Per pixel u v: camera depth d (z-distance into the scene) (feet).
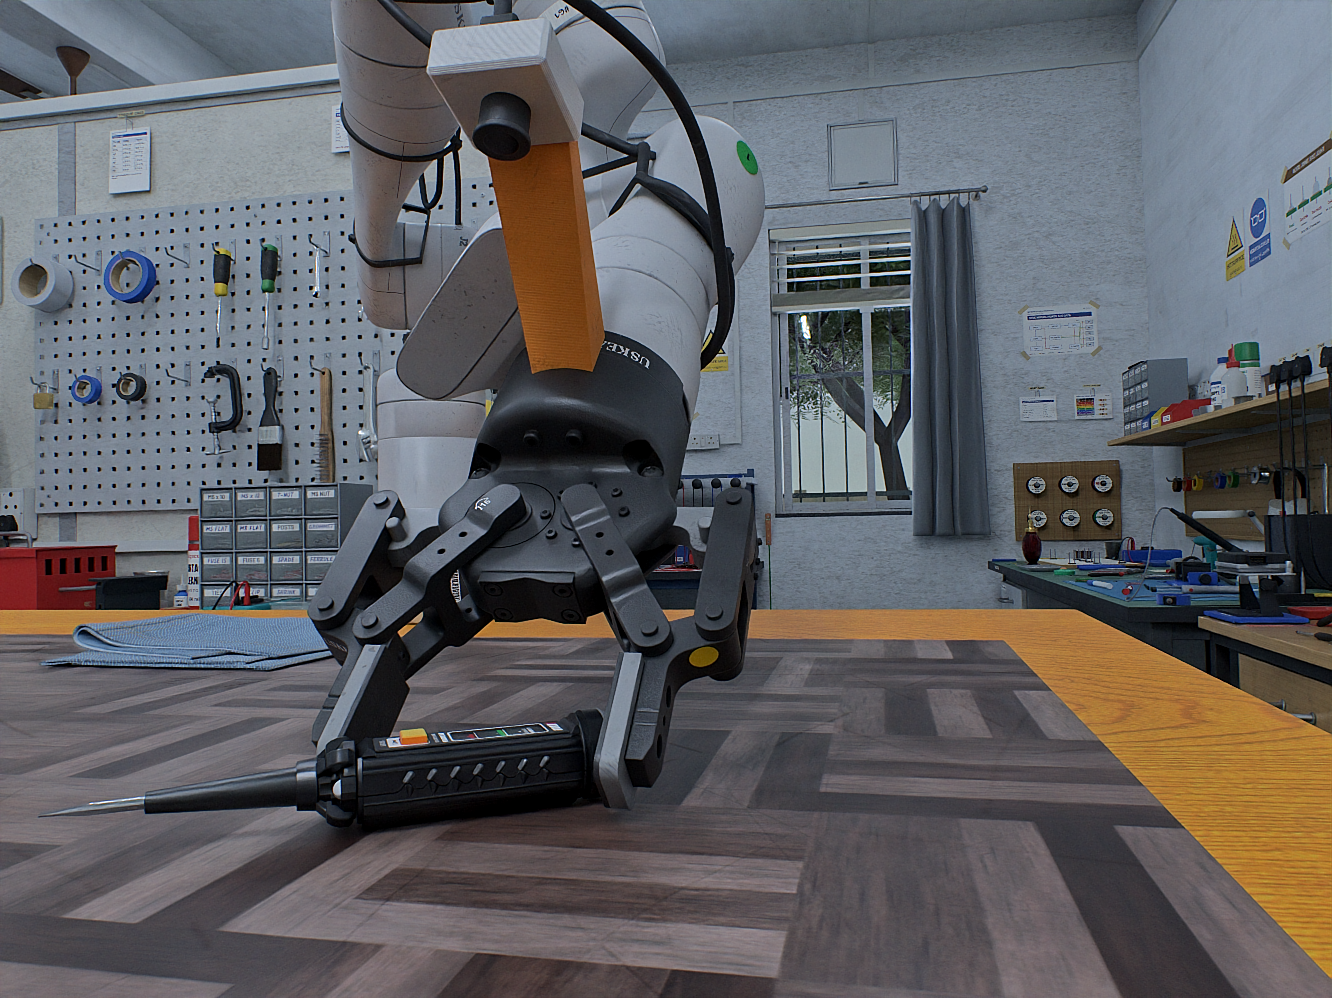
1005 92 13.272
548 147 0.969
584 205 1.024
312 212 6.718
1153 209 12.514
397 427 2.546
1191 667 1.554
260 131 6.882
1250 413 8.176
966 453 12.975
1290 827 0.771
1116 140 12.982
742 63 13.981
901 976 0.531
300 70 6.761
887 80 13.535
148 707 1.388
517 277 1.037
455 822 0.822
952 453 13.195
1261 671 5.054
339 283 6.665
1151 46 12.415
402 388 2.542
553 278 1.029
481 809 0.830
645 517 0.997
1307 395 6.929
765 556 13.731
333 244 6.681
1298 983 0.513
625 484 1.040
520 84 0.883
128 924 0.624
